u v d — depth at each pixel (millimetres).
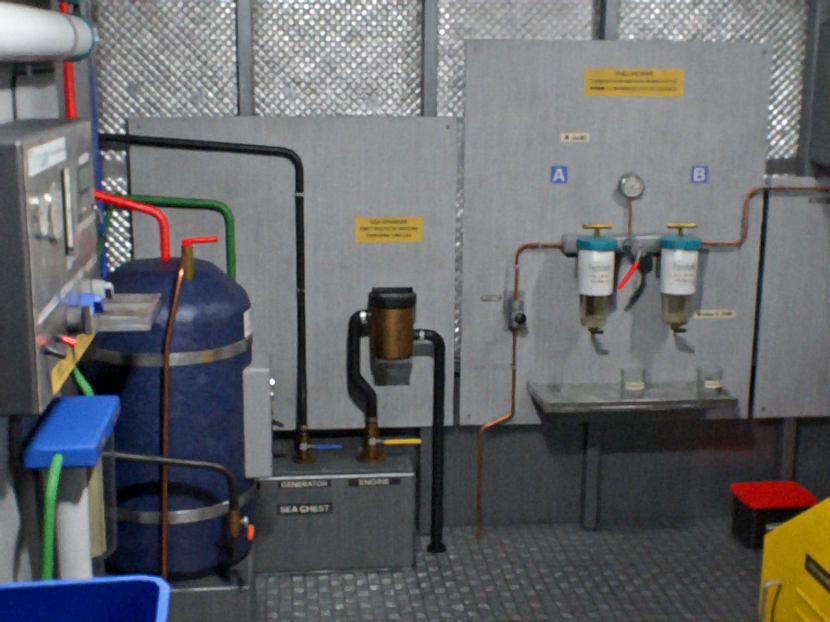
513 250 3481
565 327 3549
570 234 3489
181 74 3336
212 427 2707
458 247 3529
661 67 3412
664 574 3390
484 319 3516
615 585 3317
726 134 3475
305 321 3427
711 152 3482
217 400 2705
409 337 3336
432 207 3427
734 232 3543
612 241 3333
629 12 3435
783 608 2265
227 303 2701
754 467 3795
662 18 3449
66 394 2412
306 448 3383
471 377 3551
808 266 3591
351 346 3352
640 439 3731
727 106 3457
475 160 3411
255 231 3386
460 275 3548
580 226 3487
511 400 3553
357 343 3352
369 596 3237
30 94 2114
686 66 3419
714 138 3474
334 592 3260
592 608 3177
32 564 2073
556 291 3522
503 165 3423
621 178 3463
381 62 3387
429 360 3525
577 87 3398
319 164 3365
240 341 2745
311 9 3336
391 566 3401
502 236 3468
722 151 3485
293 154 3316
